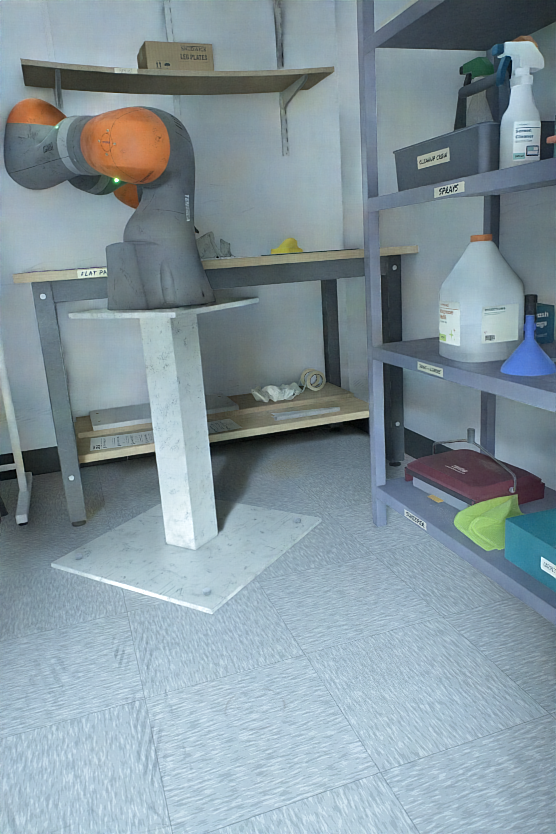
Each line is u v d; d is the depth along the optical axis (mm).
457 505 1507
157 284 1434
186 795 916
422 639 1234
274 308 2535
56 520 1936
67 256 2246
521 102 1090
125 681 1172
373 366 1626
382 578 1468
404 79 1993
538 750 953
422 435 2194
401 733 1003
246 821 867
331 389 2458
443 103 1822
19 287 2218
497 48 1068
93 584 1534
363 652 1207
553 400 1029
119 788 936
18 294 2221
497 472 1541
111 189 1861
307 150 2442
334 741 996
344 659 1190
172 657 1232
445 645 1211
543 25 1411
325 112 2433
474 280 1278
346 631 1276
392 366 2102
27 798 931
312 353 2630
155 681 1166
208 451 1660
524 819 843
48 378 1758
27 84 2060
